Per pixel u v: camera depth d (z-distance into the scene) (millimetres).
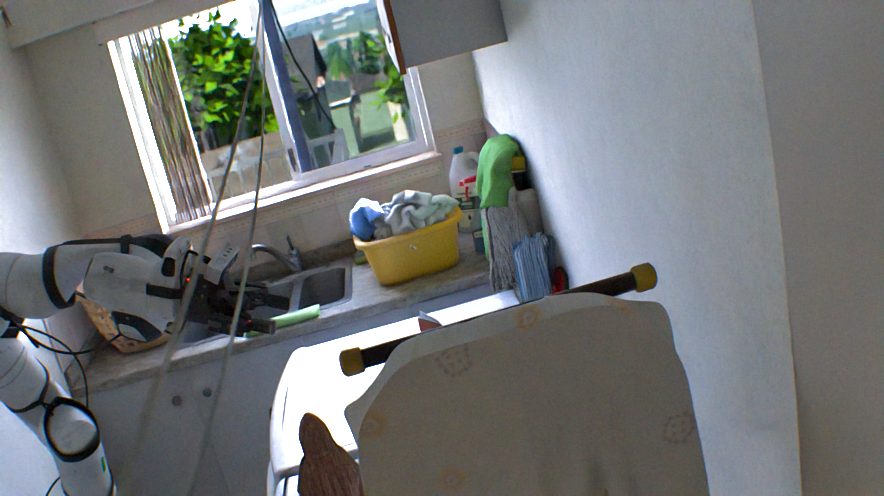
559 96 1878
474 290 2969
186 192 3383
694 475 1141
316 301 3416
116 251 1482
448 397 1087
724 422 1238
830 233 702
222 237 3448
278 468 1933
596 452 1117
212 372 2964
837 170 664
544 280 2500
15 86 3008
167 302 1333
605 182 1649
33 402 1663
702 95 1023
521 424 1104
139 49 3233
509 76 2513
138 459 3030
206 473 3068
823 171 689
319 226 3471
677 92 1111
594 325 1081
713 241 1113
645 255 1481
